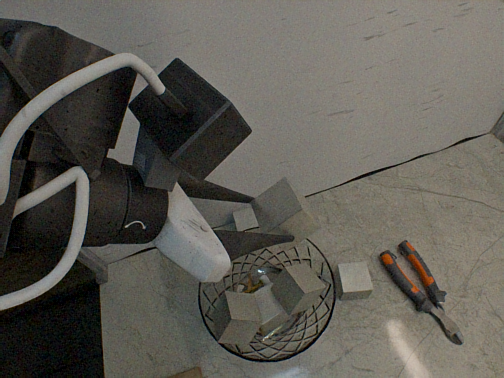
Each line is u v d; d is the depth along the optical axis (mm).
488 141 729
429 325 507
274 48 392
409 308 527
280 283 462
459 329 488
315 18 374
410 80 517
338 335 514
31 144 139
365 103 523
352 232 624
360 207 656
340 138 569
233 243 228
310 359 497
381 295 545
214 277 203
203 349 521
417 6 408
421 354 482
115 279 611
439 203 642
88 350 1246
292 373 487
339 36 404
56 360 1230
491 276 542
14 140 109
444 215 625
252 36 370
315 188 676
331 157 606
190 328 544
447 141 706
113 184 172
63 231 154
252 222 603
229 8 335
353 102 508
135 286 599
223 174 538
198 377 482
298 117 497
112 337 545
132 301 582
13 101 119
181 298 577
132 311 570
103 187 166
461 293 531
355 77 467
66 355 1239
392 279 560
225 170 533
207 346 523
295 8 357
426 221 621
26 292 128
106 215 168
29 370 1211
